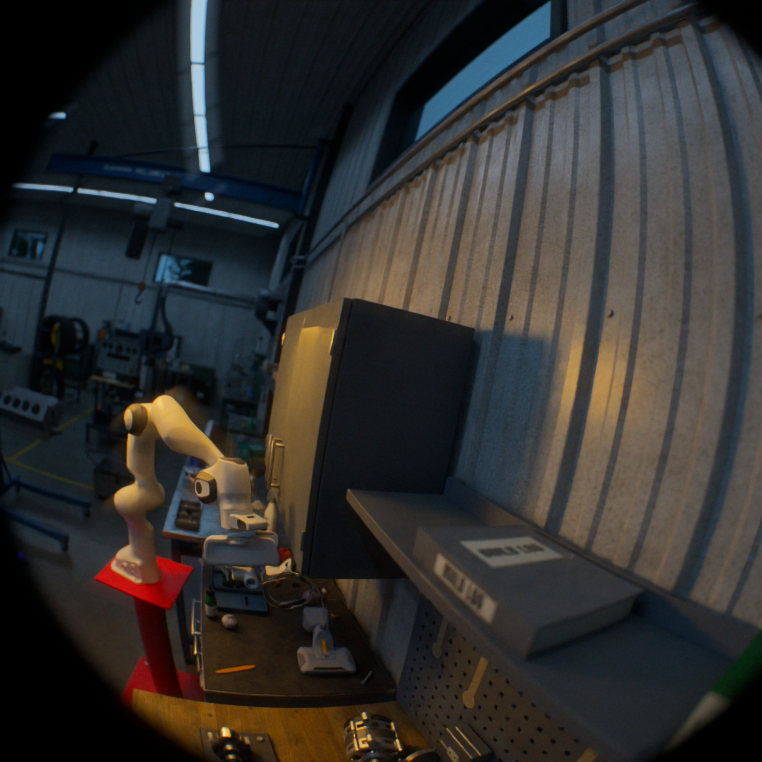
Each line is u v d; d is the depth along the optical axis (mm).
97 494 2808
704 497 390
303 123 4309
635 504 494
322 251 2934
